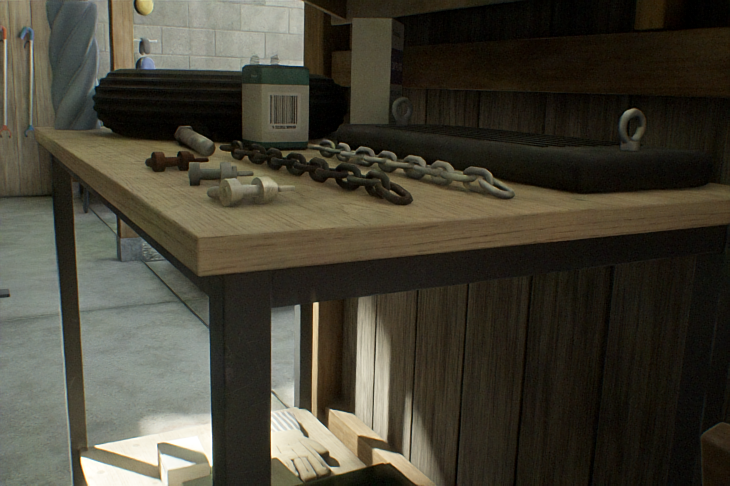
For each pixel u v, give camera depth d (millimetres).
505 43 1014
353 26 980
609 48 853
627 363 917
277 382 2247
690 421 672
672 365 857
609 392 947
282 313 2931
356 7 1355
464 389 1235
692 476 674
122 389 2160
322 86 1046
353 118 1005
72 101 1145
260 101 864
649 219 541
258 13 6255
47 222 4651
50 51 1143
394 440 1463
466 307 1215
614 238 560
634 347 905
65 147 860
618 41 840
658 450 884
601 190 588
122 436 1873
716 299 639
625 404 925
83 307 2930
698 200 567
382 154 698
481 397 1194
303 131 896
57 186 1205
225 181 469
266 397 438
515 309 1102
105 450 1322
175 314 2877
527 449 1102
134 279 3368
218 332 425
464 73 1102
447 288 1257
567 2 959
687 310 833
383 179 514
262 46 6330
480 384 1194
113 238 4233
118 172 634
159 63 5943
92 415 1985
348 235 420
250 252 393
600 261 558
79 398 1293
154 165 642
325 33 1474
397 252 439
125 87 979
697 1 790
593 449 984
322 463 1256
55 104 1165
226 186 469
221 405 432
